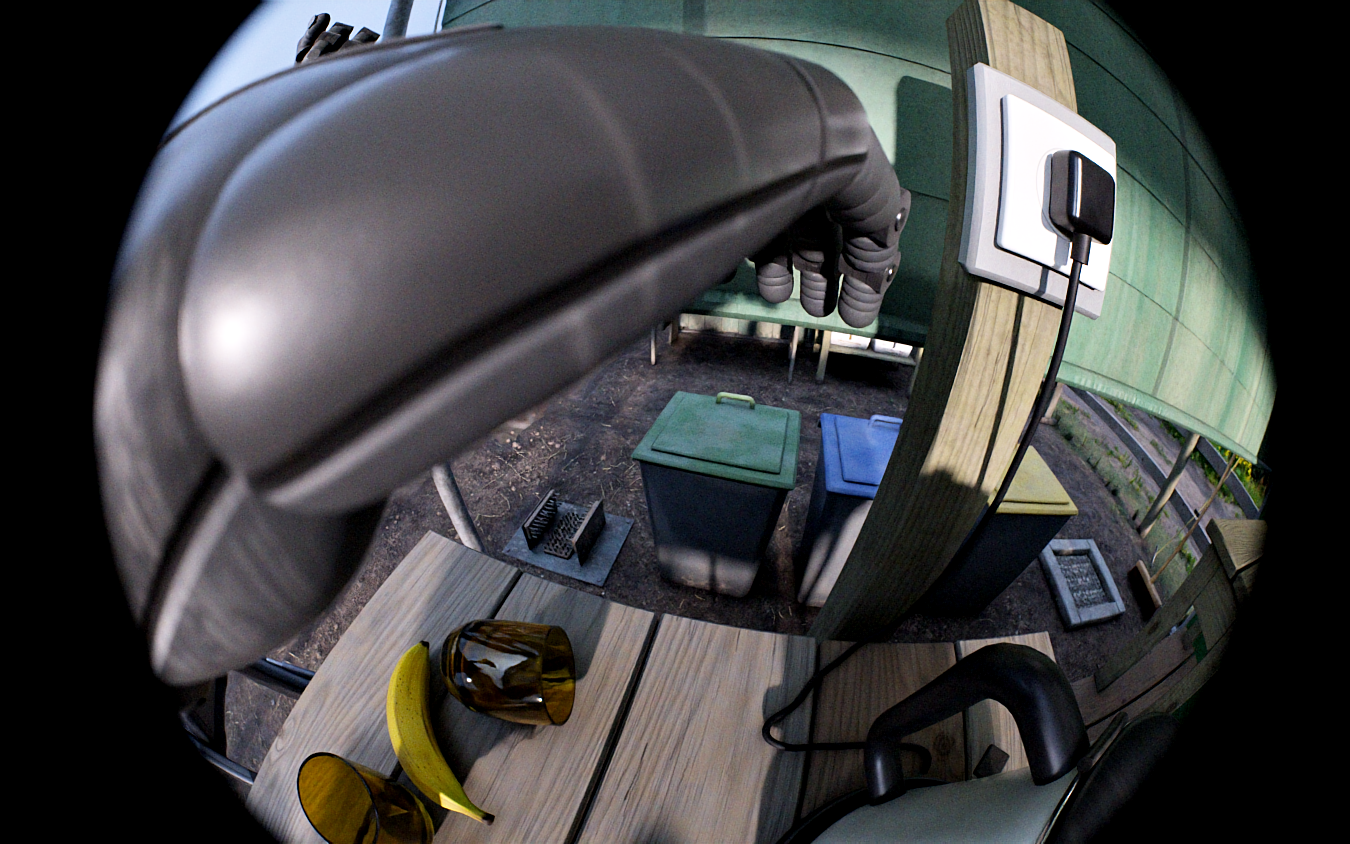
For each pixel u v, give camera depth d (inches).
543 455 67.38
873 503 12.45
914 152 9.66
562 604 12.22
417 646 8.72
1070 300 4.28
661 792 6.67
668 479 35.13
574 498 58.29
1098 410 64.73
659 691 9.63
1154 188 4.58
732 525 36.16
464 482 59.24
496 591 12.29
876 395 92.75
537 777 6.59
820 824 5.12
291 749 3.34
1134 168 4.92
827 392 92.90
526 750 7.30
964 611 37.44
